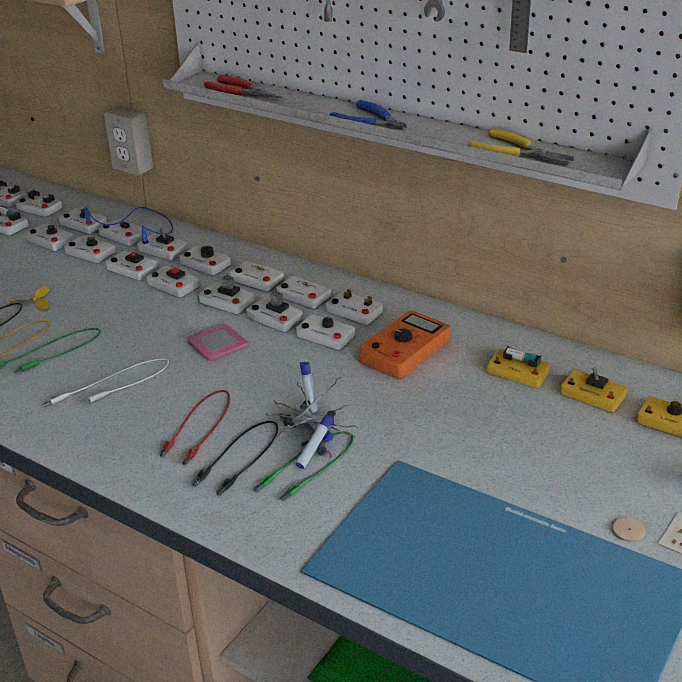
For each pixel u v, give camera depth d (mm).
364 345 1572
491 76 1444
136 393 1533
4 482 1543
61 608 1556
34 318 1722
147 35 1826
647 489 1323
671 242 1444
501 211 1581
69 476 1376
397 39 1502
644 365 1558
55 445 1433
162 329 1682
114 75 1925
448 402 1493
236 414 1482
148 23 1810
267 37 1637
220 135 1844
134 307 1744
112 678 1673
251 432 1446
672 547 1233
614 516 1283
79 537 1490
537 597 1170
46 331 1687
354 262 1810
